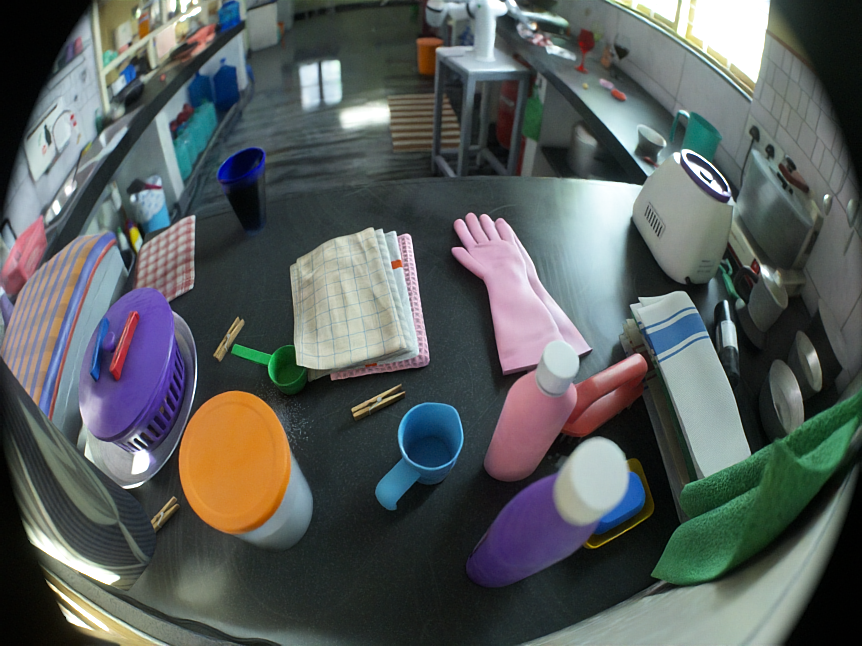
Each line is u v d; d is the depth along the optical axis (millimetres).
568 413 336
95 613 150
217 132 2599
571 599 361
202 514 276
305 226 686
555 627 342
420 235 679
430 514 424
